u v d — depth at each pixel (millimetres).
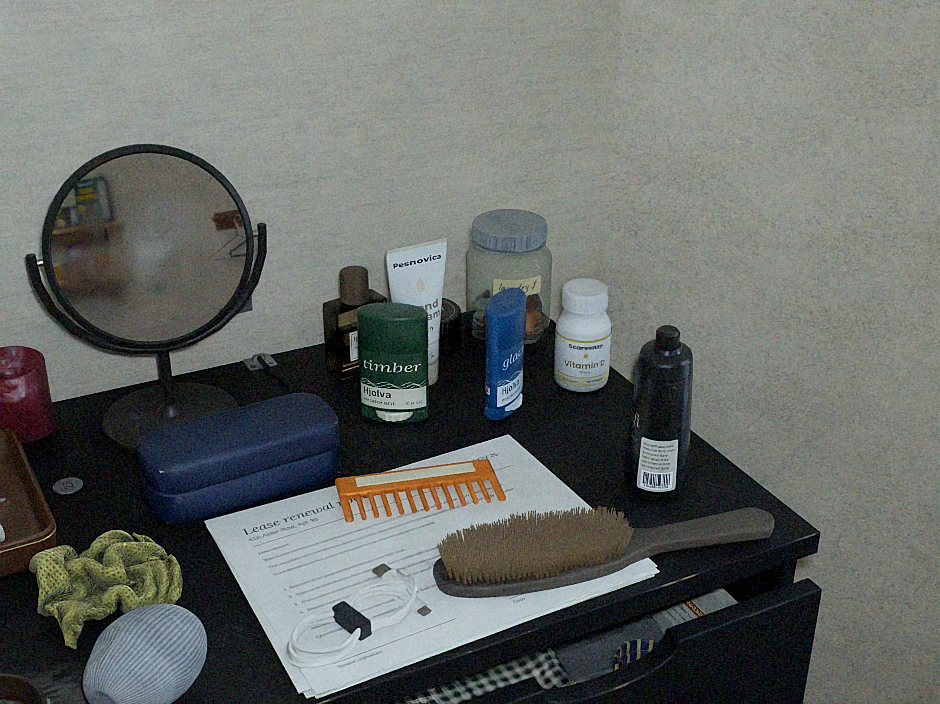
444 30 1239
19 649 871
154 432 1016
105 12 1085
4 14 1048
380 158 1266
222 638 882
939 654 1551
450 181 1315
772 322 1425
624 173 1401
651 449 1011
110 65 1105
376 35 1208
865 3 1244
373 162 1264
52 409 1113
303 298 1293
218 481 996
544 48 1299
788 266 1389
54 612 874
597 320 1163
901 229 1332
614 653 1188
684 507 1026
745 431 1497
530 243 1211
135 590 918
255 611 902
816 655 1609
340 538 977
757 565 977
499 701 896
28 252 1142
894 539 1499
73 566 905
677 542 960
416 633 880
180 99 1147
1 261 1134
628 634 1207
